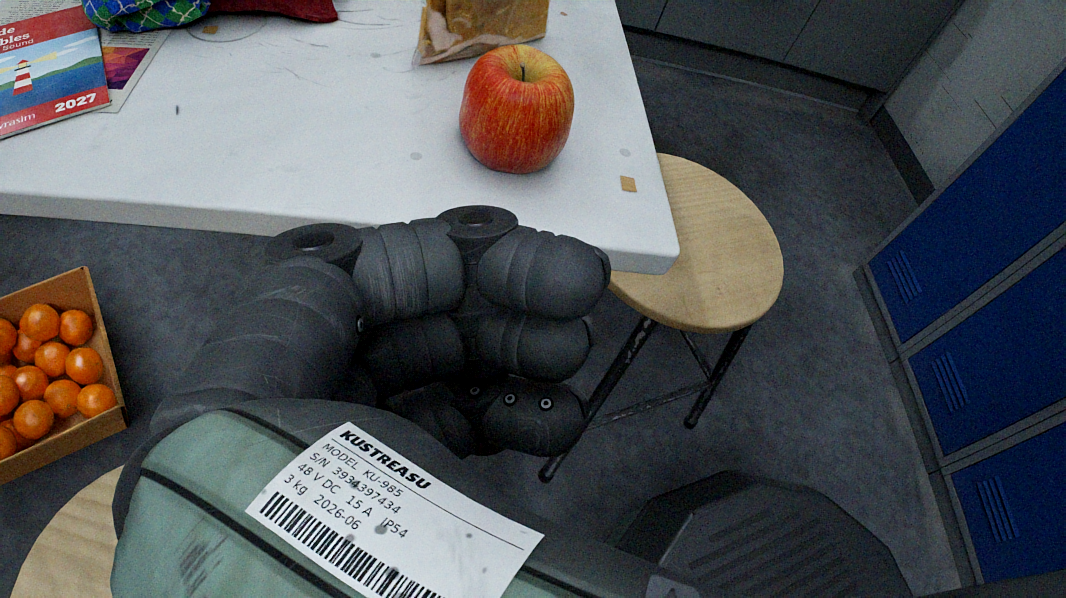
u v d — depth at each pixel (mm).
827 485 1137
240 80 372
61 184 293
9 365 836
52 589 382
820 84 1992
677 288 716
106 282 1024
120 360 949
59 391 828
